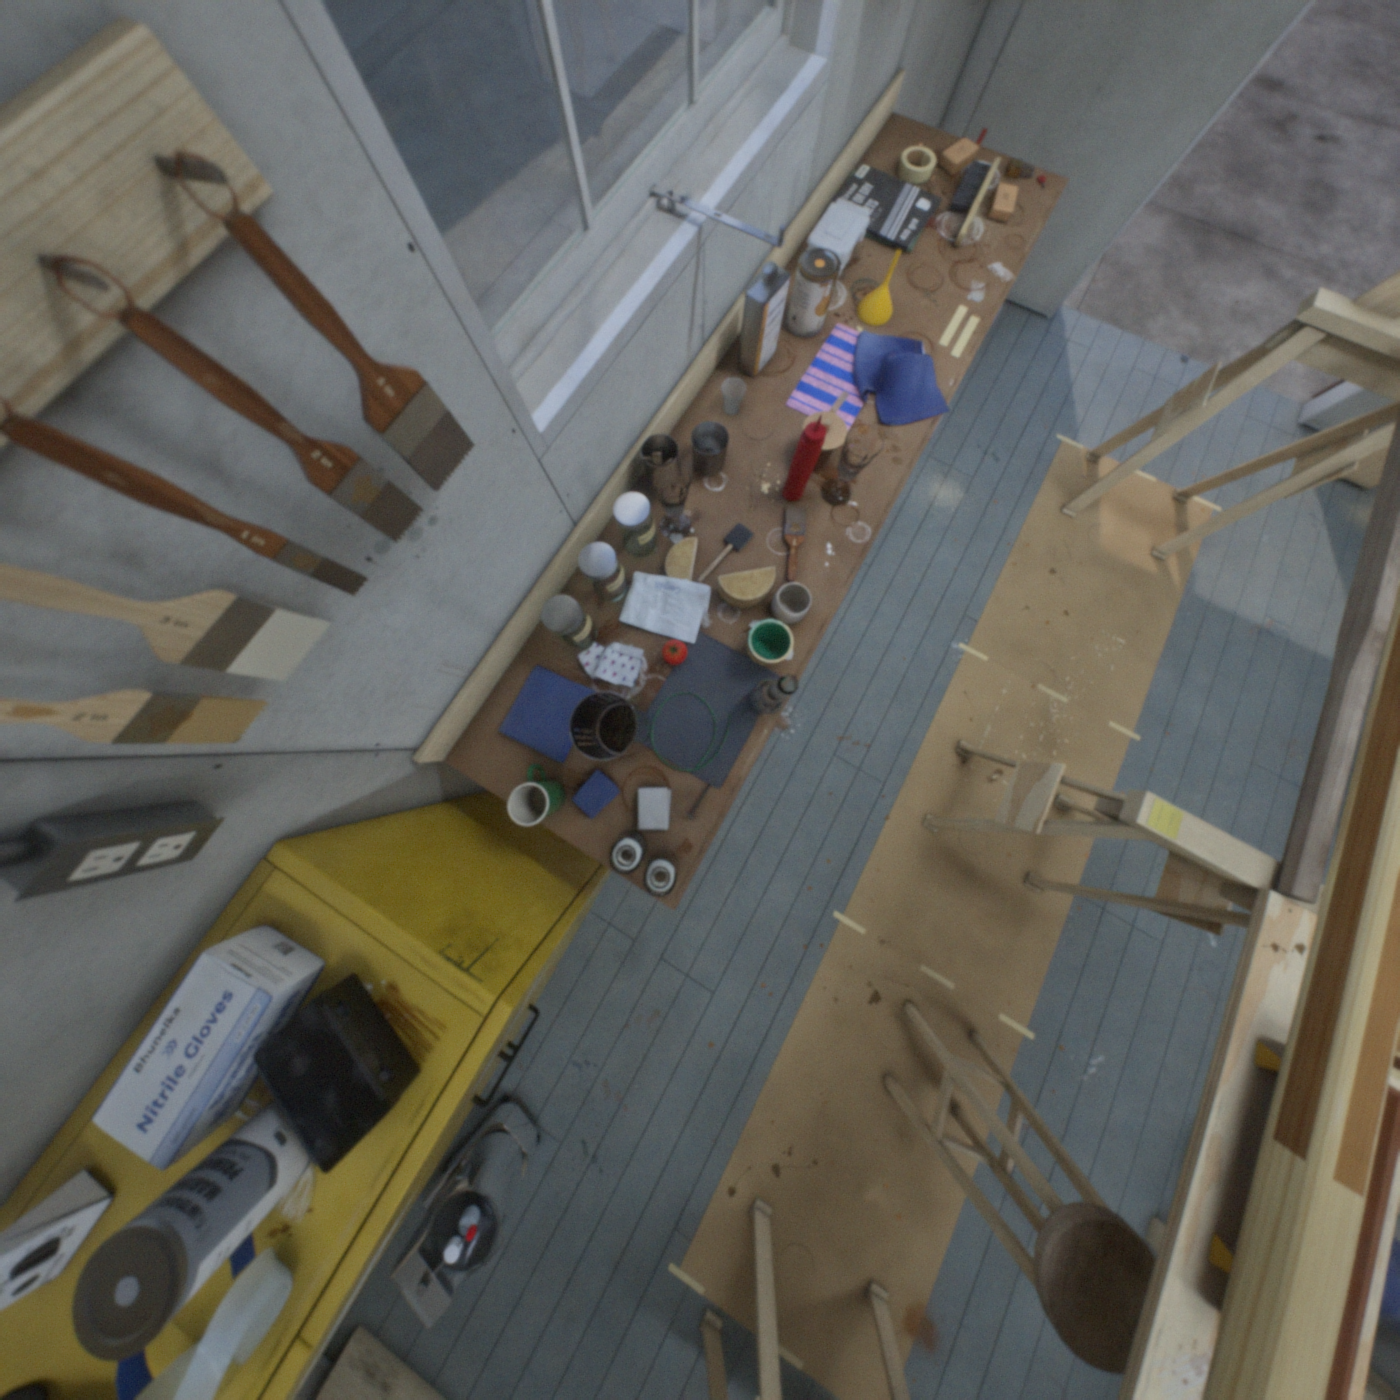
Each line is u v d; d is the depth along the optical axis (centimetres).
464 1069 47.2
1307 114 238.1
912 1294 129.0
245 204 24.1
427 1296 104.7
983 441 193.4
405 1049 46.9
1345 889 63.1
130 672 31.5
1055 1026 144.0
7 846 29.4
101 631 29.0
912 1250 131.2
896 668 170.9
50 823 31.1
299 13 23.4
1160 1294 67.4
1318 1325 50.0
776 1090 140.3
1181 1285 67.5
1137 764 162.4
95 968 40.6
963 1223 132.7
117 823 34.0
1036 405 197.4
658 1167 136.1
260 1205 39.8
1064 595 177.1
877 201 101.6
